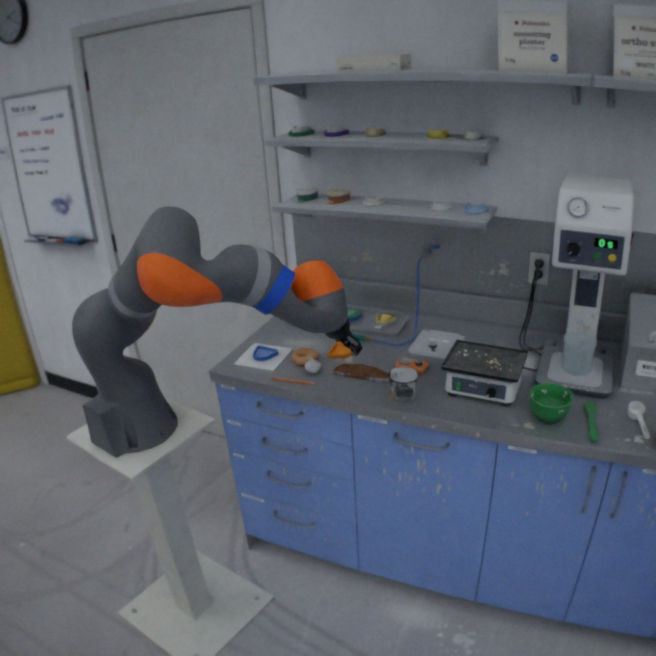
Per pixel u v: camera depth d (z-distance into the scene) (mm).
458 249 2083
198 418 1752
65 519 2553
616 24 1386
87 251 2969
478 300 2108
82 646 1914
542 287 1999
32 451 3037
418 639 1912
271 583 2201
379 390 1791
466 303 2134
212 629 1990
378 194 2135
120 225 2783
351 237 2254
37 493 2719
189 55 2223
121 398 1573
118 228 2797
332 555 2140
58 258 3106
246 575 2244
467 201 1998
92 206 2815
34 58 2588
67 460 2961
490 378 1649
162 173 2534
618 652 1725
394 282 2255
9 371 3552
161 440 1644
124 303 1343
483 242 2030
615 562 1594
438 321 2173
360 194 2167
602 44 1579
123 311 1368
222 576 2227
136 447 1613
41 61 2576
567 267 1550
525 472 1607
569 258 1533
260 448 2048
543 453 1555
